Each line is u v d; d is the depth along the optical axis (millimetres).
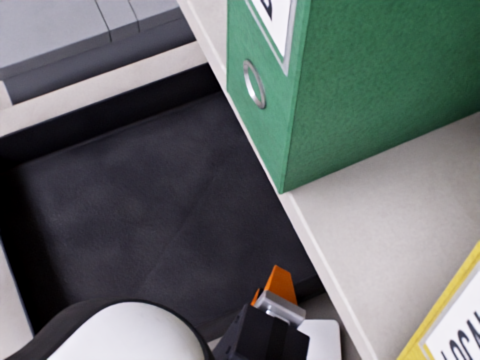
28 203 872
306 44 324
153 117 918
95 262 844
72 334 409
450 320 265
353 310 412
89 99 933
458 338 264
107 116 883
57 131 867
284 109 374
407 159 449
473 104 450
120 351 402
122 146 903
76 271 840
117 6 1009
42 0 1012
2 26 994
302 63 334
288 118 372
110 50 1037
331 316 826
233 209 872
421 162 449
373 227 432
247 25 382
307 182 440
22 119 921
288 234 860
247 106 435
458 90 425
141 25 1011
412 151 452
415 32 354
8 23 996
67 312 427
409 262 423
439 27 359
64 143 892
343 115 391
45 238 855
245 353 576
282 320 618
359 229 431
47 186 881
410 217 434
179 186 883
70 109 927
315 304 831
